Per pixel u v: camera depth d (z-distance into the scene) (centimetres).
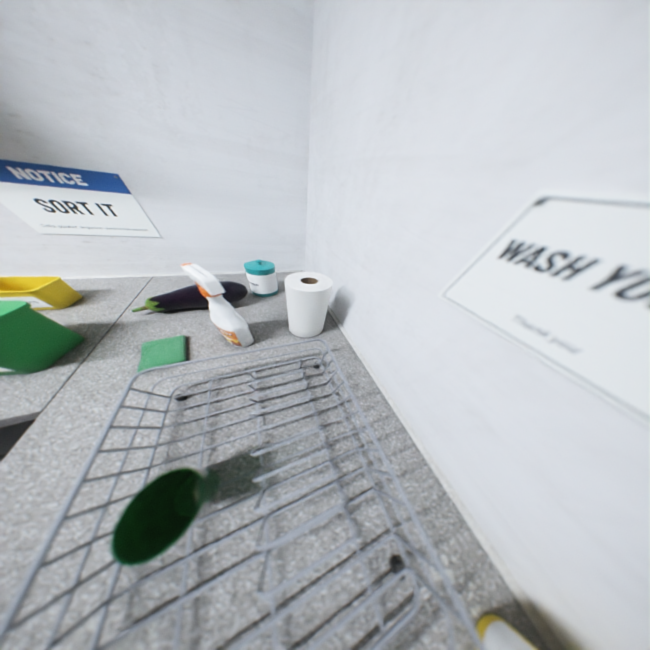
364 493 26.1
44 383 32.7
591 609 15.6
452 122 17.5
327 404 36.1
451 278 20.9
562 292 13.2
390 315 33.1
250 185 54.9
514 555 20.9
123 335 43.6
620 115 10.0
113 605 17.4
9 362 30.3
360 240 37.1
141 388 34.1
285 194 59.8
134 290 58.9
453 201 19.0
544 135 12.6
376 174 28.7
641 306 10.5
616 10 9.5
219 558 20.2
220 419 31.5
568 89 11.3
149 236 57.4
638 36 9.2
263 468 25.5
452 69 16.6
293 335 51.0
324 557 16.4
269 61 38.3
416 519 17.6
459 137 17.3
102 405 31.0
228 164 49.5
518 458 18.4
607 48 9.9
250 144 47.6
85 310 48.8
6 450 56.1
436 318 24.0
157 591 18.2
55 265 56.2
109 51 32.4
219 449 28.1
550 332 14.2
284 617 18.0
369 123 27.8
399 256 27.8
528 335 15.5
